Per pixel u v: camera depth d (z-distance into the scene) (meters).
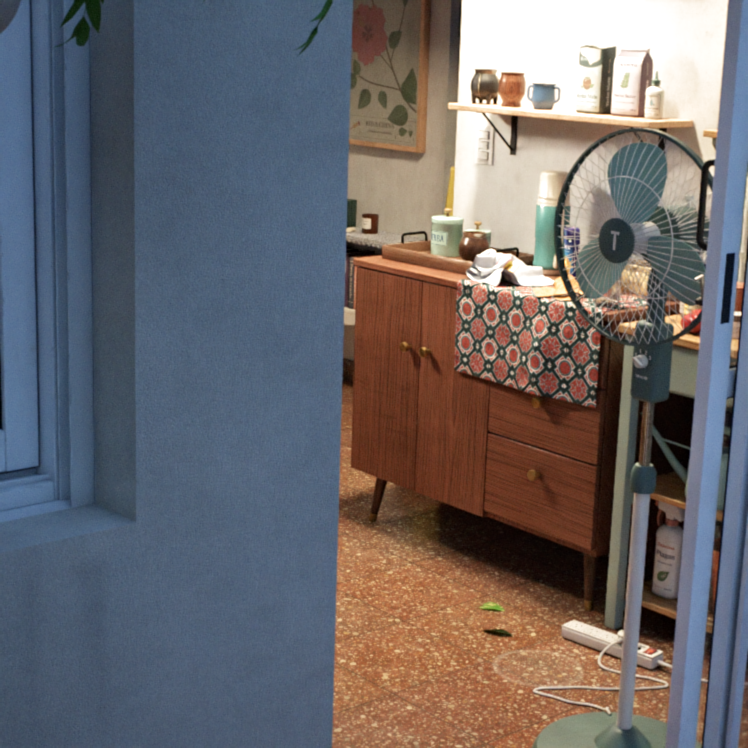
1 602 1.501
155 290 1.548
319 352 1.709
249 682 1.738
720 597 2.645
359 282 4.436
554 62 4.312
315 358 1.707
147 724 1.653
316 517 1.756
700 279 2.531
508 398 4.019
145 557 1.606
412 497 4.868
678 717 2.676
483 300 4.031
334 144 1.664
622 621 3.904
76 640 1.569
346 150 1.677
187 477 1.622
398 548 4.392
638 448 3.904
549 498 3.950
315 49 1.621
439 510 4.747
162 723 1.666
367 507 4.753
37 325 1.631
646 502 3.013
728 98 2.428
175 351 1.579
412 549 4.387
